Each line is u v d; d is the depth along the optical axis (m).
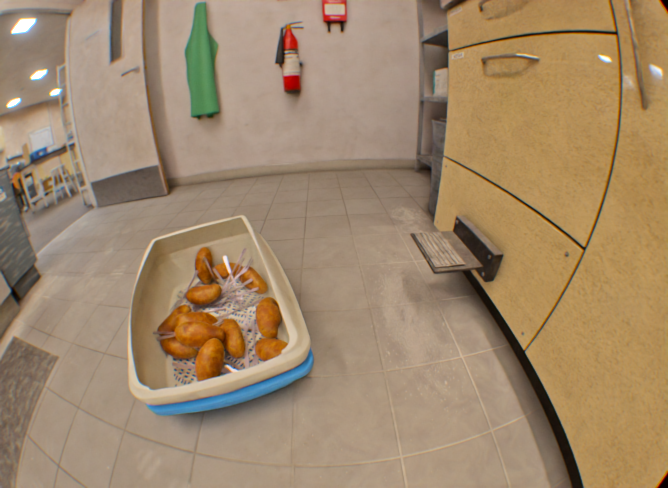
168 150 1.704
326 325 0.627
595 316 0.209
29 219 1.983
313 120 1.675
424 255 0.551
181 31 1.209
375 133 1.735
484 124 0.477
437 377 0.468
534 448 0.260
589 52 0.136
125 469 0.247
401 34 1.328
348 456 0.343
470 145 0.556
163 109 1.522
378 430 0.384
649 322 0.102
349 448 0.357
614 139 0.154
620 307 0.162
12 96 1.435
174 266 0.663
